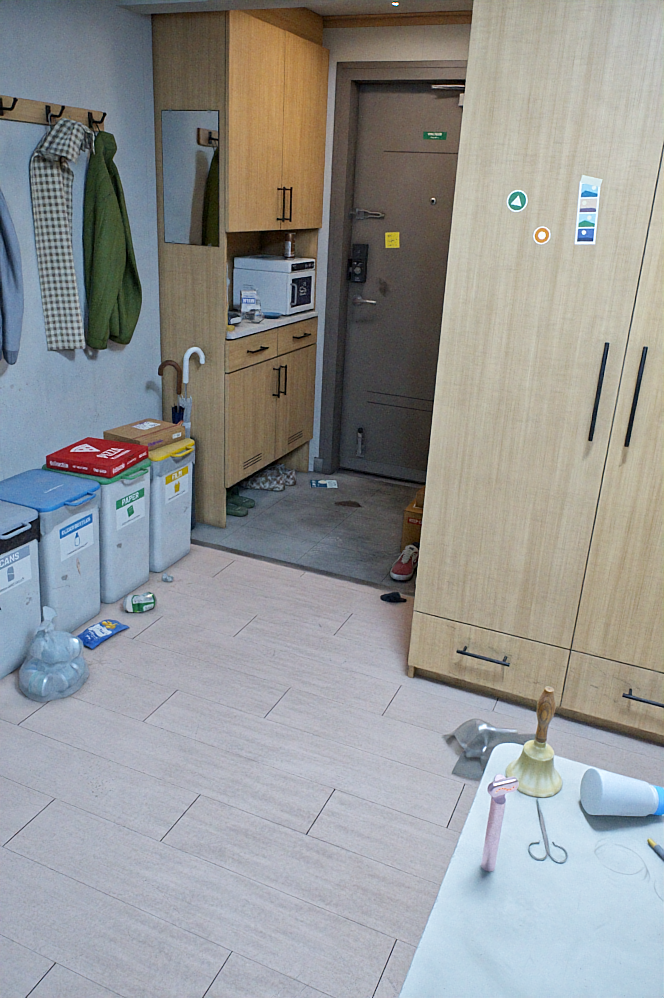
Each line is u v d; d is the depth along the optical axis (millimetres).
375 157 4035
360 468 4626
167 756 2253
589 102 1917
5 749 2248
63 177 2873
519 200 2050
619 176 1941
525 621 2417
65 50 2777
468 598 2471
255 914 1777
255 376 3755
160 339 3607
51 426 3068
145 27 3130
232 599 3129
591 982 873
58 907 1770
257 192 3454
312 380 4370
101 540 2940
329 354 4346
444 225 4001
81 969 1633
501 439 2269
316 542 3699
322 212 4086
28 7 2599
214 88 3132
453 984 863
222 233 3315
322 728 2404
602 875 1014
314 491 4325
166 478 3192
